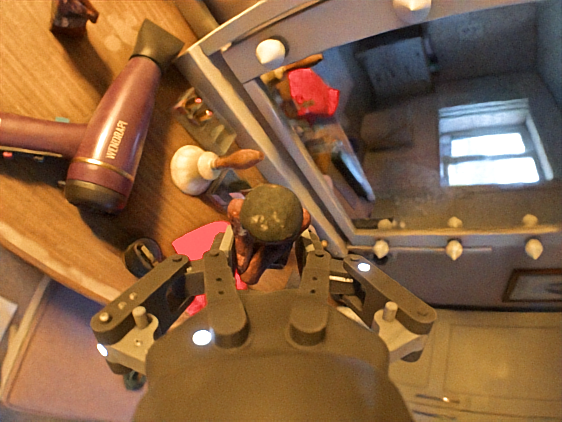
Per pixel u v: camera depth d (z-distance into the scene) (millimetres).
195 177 374
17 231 189
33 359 320
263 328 85
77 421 596
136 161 270
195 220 409
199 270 121
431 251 664
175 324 356
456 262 879
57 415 328
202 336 77
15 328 497
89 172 218
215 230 417
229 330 72
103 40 269
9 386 269
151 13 328
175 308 111
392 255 883
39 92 207
